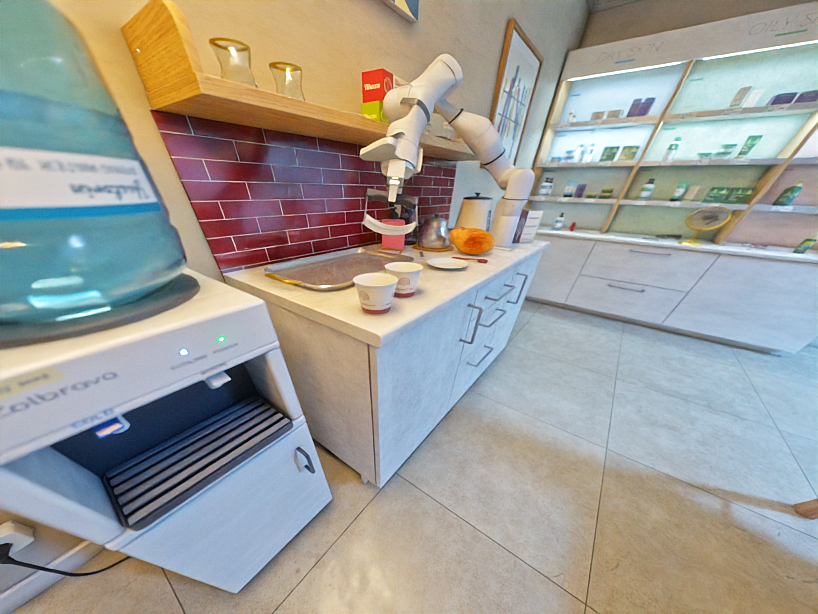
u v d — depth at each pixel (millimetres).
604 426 1198
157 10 354
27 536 585
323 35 638
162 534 416
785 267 1513
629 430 1181
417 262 835
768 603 691
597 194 2119
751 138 1496
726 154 1559
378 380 519
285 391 493
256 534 618
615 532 826
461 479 965
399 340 514
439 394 923
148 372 305
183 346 322
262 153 639
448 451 1065
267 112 476
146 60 424
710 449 1103
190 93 396
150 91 463
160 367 312
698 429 1195
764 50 1433
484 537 806
